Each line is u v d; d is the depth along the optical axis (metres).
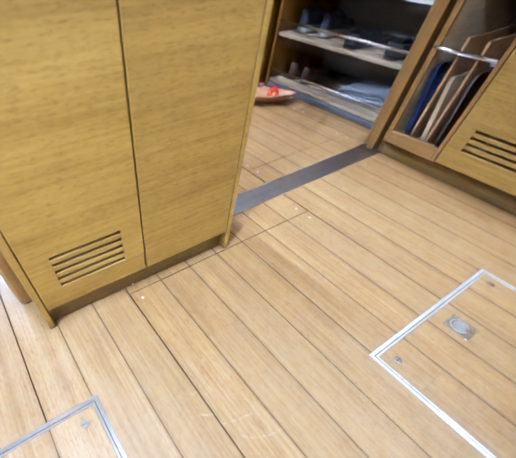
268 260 1.009
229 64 0.594
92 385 0.745
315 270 0.980
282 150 1.470
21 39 0.408
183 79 0.565
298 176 1.320
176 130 0.630
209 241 1.018
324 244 1.056
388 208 1.181
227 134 0.710
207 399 0.723
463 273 0.969
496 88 1.024
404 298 0.908
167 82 0.553
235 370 0.768
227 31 0.548
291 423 0.688
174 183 0.725
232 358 0.789
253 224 1.125
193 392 0.733
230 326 0.849
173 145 0.651
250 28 0.567
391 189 1.261
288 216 1.153
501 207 1.176
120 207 0.687
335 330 0.840
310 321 0.858
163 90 0.559
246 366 0.775
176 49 0.522
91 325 0.854
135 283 0.949
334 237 1.078
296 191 1.255
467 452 0.650
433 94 1.286
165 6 0.471
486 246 1.046
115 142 0.577
